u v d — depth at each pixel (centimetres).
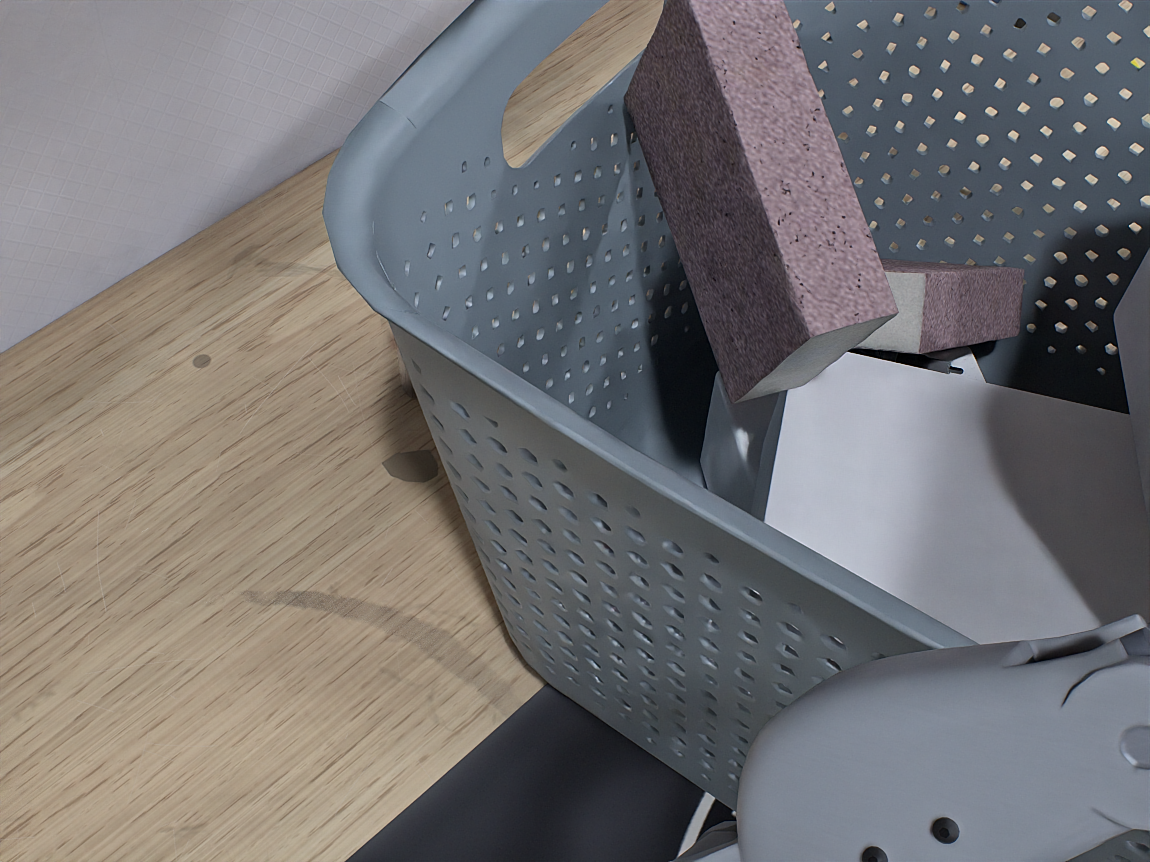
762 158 33.7
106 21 52.2
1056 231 47.4
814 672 29.2
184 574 49.9
